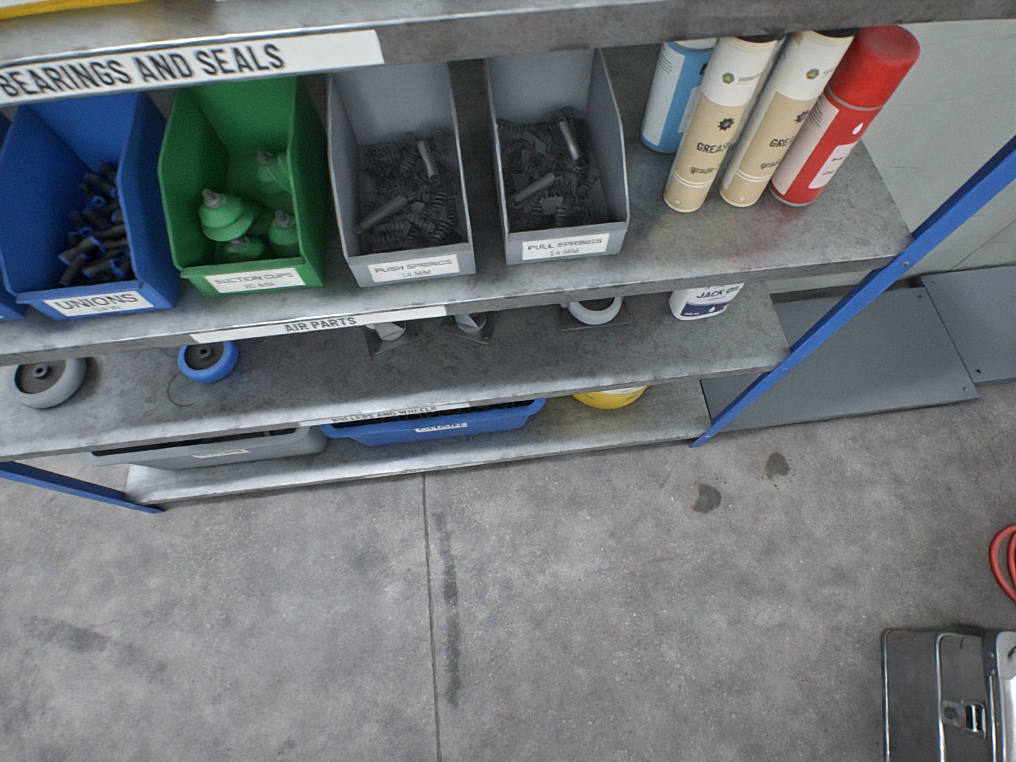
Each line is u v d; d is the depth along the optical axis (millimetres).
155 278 587
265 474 1307
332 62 334
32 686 1229
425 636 1269
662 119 664
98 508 1395
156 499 1284
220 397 928
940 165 1175
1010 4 349
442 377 940
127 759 1172
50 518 1385
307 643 1265
